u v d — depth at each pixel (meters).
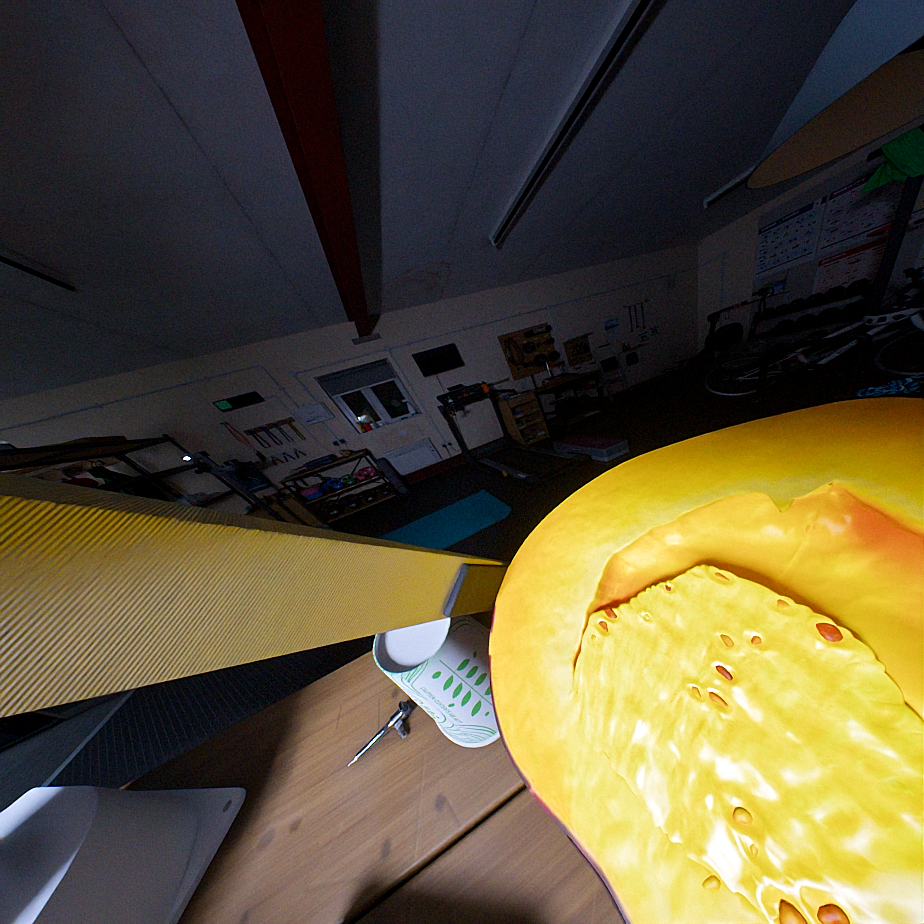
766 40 1.034
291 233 1.204
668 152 1.507
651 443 2.051
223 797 0.158
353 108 0.813
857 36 0.092
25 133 0.646
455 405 2.499
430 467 3.166
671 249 3.400
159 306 1.392
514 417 2.916
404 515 2.246
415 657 0.128
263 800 0.154
